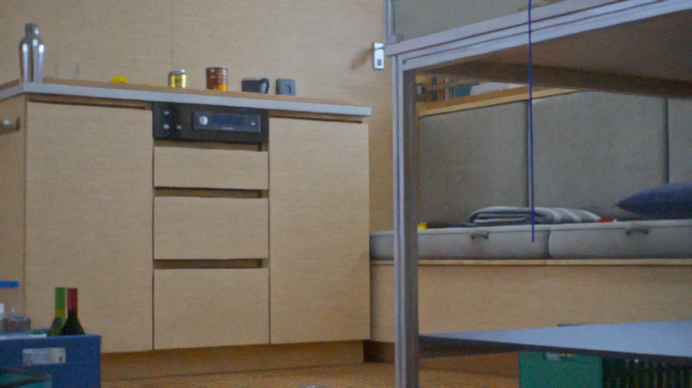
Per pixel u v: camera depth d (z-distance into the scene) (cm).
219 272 411.6
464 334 244.3
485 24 221.5
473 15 260.5
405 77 244.3
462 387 363.0
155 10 451.8
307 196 432.1
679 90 289.2
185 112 407.5
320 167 435.7
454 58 230.2
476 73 254.4
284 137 428.0
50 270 379.4
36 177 378.4
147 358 401.1
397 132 245.2
